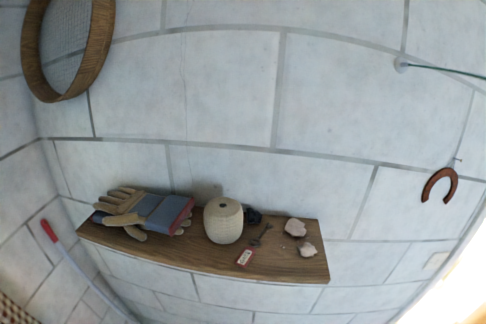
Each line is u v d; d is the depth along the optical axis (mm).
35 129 395
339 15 263
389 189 410
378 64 294
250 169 415
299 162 399
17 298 276
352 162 389
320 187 422
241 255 347
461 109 301
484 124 302
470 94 280
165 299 753
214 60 319
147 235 364
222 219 337
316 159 393
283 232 413
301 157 394
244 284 615
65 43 279
